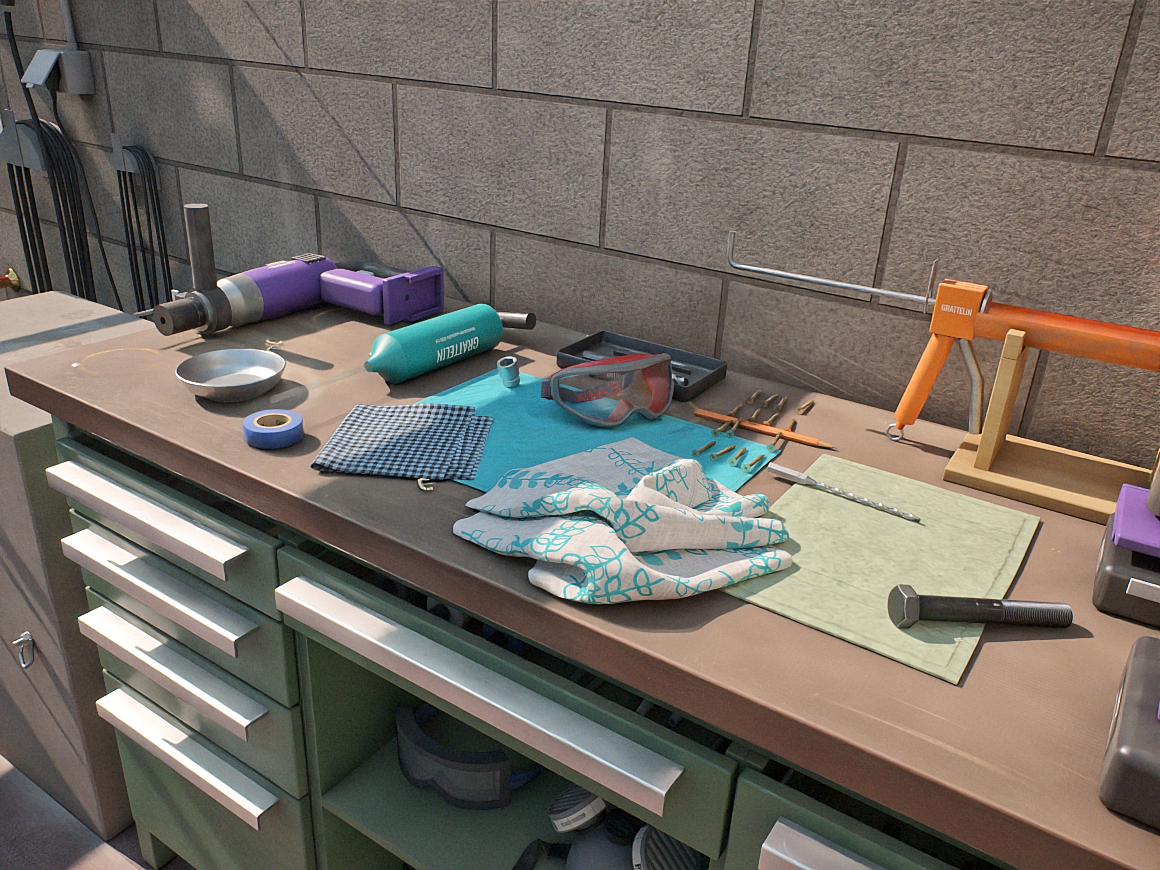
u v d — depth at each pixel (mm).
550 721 771
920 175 1065
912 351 1136
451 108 1408
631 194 1283
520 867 1033
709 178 1211
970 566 823
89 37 1852
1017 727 642
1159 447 1019
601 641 721
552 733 759
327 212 1633
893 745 620
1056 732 639
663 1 1168
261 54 1598
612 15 1213
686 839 757
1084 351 913
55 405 1105
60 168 1983
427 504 885
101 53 1848
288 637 1020
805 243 1167
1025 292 1043
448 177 1455
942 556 837
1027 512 929
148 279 1995
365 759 1170
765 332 1238
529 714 778
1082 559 851
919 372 1021
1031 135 990
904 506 919
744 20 1120
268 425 1005
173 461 994
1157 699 599
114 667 1287
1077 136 967
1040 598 789
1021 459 1007
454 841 1064
